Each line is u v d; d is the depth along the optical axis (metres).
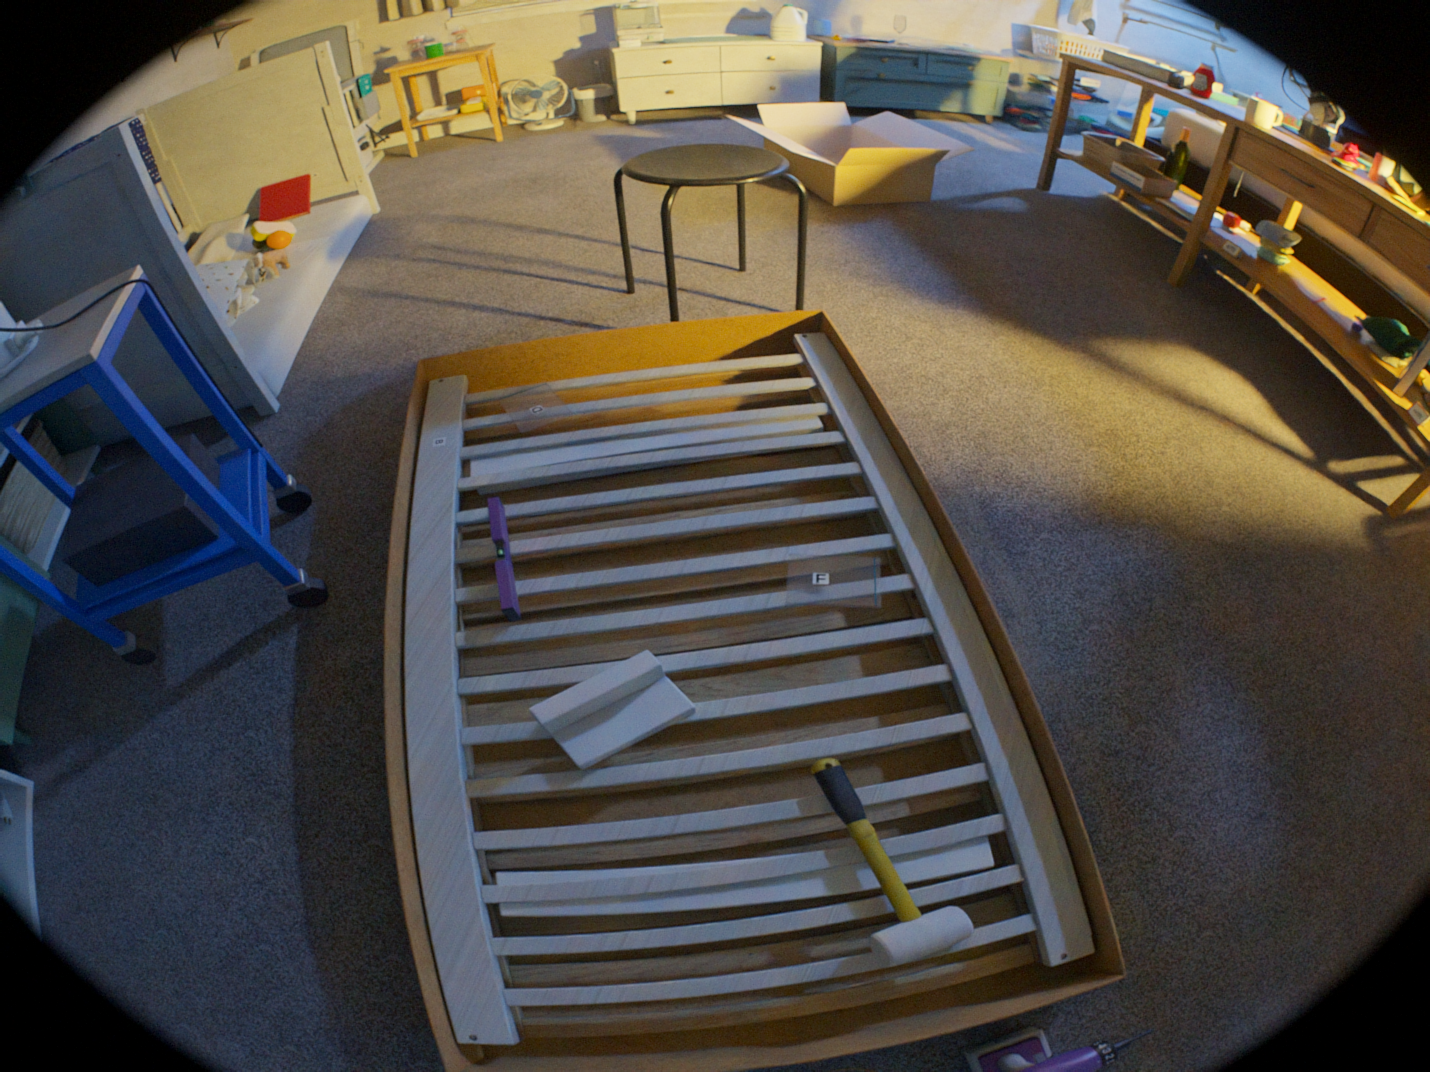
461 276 1.737
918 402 1.345
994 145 2.540
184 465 0.725
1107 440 1.279
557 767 0.890
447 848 0.746
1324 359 1.523
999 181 2.191
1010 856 0.777
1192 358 1.472
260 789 0.872
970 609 0.941
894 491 1.077
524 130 2.759
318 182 1.953
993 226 1.896
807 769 0.893
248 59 2.013
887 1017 0.657
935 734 0.838
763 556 1.016
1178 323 1.574
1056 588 1.069
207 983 0.642
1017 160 2.403
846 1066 0.617
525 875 0.741
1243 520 1.146
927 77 2.521
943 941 0.625
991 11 2.366
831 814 0.840
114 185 0.759
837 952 0.716
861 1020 0.657
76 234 0.814
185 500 0.832
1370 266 1.277
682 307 1.572
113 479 0.872
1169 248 1.898
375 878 0.796
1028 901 0.692
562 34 2.410
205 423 1.410
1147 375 1.418
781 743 0.907
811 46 2.318
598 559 1.114
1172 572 1.079
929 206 1.981
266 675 0.998
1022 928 0.662
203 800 0.851
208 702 0.963
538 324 1.552
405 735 0.860
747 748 0.904
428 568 1.008
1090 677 0.967
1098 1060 0.455
